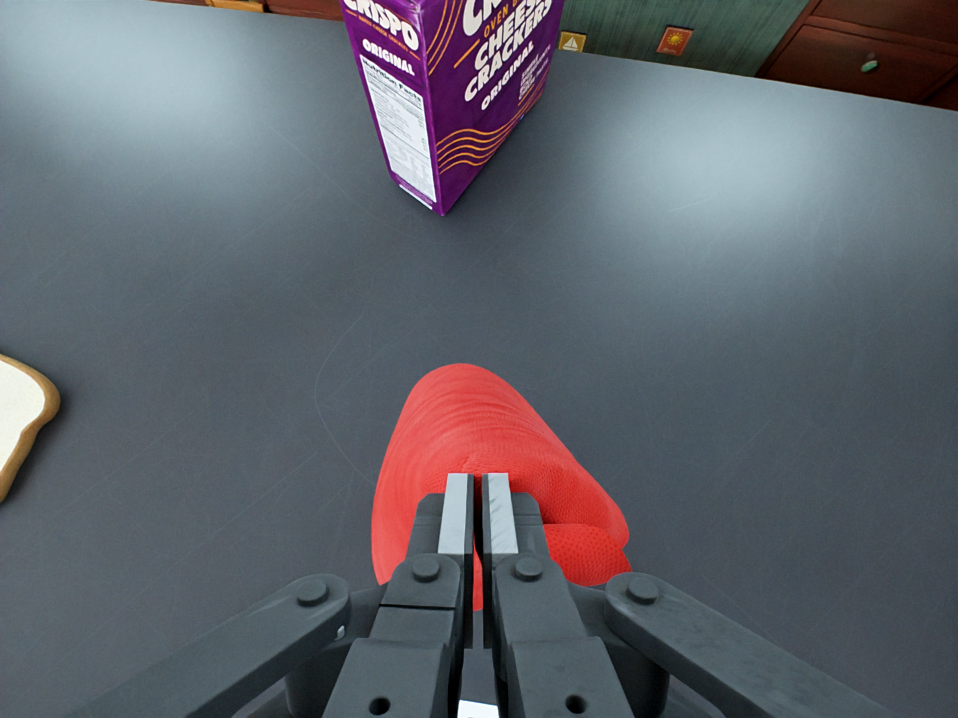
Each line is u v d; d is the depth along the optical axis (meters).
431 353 0.407
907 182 0.449
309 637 0.072
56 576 0.367
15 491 0.379
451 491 0.116
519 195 0.437
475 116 0.348
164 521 0.377
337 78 0.457
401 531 0.185
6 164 0.434
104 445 0.387
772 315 0.420
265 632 0.071
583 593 0.087
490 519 0.104
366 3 0.250
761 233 0.435
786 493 0.391
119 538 0.374
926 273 0.431
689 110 0.458
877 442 0.400
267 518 0.379
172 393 0.396
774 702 0.060
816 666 0.365
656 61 0.871
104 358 0.401
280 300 0.414
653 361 0.410
